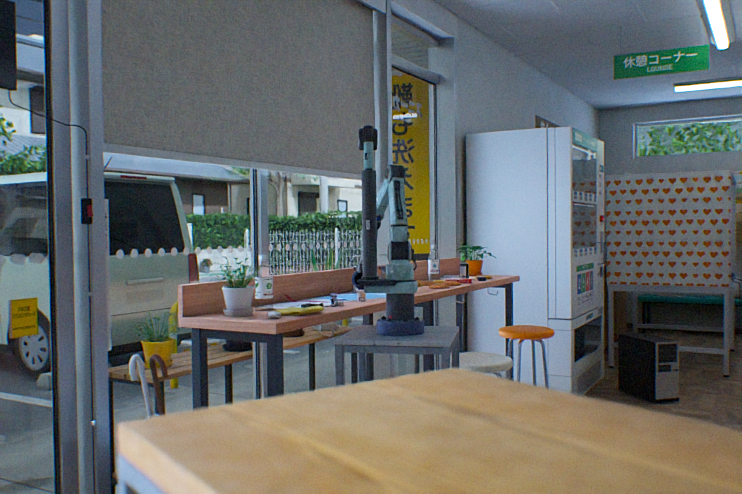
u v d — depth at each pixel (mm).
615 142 8448
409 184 5107
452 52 4662
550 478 589
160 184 6461
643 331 7966
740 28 5068
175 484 637
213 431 738
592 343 5294
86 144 2168
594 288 5019
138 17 2423
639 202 5852
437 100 4725
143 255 6116
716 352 5629
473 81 4957
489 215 4687
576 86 7100
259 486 578
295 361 6505
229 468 622
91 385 2188
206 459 647
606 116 8489
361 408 827
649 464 621
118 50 2348
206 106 2714
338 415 797
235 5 2863
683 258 5703
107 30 2309
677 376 4818
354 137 3677
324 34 3433
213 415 802
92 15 2176
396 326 2442
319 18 3397
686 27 5032
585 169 5115
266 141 3038
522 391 905
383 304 2876
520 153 4572
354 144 3678
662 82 6941
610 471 604
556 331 4493
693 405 4734
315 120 3363
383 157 3876
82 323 2213
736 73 6561
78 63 2187
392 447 678
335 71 3519
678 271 5722
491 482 581
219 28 2779
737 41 5424
